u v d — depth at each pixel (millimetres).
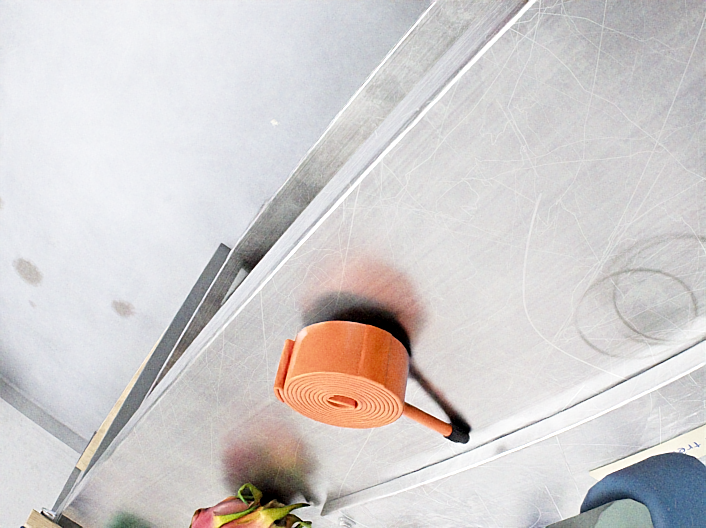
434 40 822
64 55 1286
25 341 2537
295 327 269
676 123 148
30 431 2987
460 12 778
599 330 213
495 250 203
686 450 229
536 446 258
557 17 140
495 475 287
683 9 125
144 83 1284
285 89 1195
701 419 212
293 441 351
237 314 276
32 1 1191
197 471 446
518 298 215
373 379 227
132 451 469
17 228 1881
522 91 159
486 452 284
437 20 798
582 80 151
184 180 1467
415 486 322
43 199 1713
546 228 190
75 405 2874
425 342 249
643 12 130
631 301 198
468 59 160
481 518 329
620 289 197
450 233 204
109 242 1752
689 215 167
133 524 689
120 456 492
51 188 1661
